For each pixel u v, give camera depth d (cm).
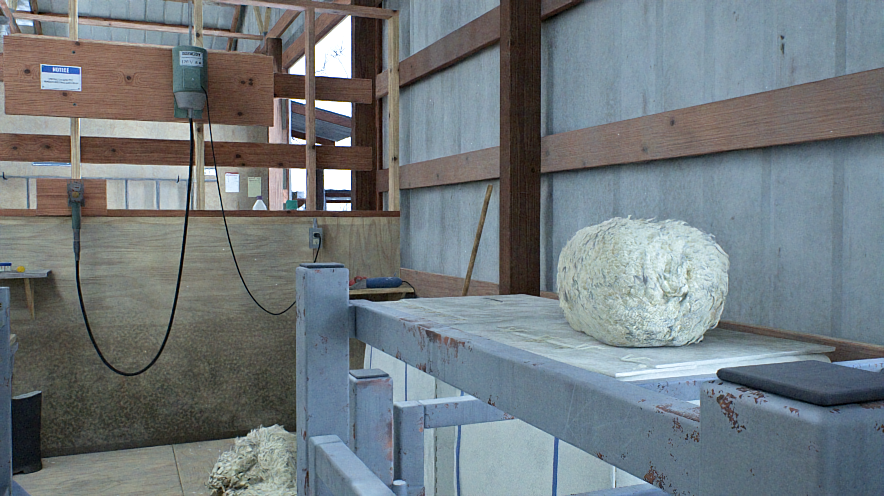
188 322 421.4
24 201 785.3
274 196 795.2
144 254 412.1
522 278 307.0
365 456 94.9
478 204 380.6
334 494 74.2
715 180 227.9
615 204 274.9
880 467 21.3
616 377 144.8
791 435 21.5
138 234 410.7
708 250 167.5
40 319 394.6
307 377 84.3
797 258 200.7
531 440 161.7
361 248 456.7
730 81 221.9
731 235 222.2
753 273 214.6
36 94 387.7
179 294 419.3
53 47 389.9
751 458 22.9
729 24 222.0
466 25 373.0
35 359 394.3
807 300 198.0
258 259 434.5
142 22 1067.4
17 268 366.3
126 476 365.2
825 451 20.6
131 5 1032.9
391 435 96.1
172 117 411.8
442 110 421.3
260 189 872.2
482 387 56.3
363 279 433.9
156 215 413.0
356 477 70.7
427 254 444.9
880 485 21.3
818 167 194.4
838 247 190.5
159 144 422.7
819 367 24.8
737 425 23.4
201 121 417.4
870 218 181.2
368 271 458.7
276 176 795.4
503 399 53.3
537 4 306.0
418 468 98.5
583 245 183.9
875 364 128.5
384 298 462.9
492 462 174.5
